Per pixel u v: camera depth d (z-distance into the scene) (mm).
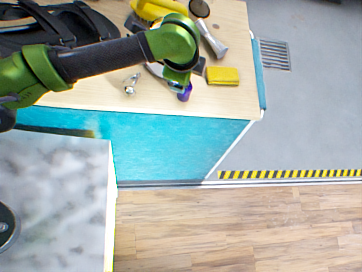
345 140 2387
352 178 2345
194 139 1209
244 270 1901
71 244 924
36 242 895
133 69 956
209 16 1090
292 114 2242
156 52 522
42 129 990
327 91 2404
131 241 1691
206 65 1052
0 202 847
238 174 1998
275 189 2082
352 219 2280
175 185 1831
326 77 2425
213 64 1063
